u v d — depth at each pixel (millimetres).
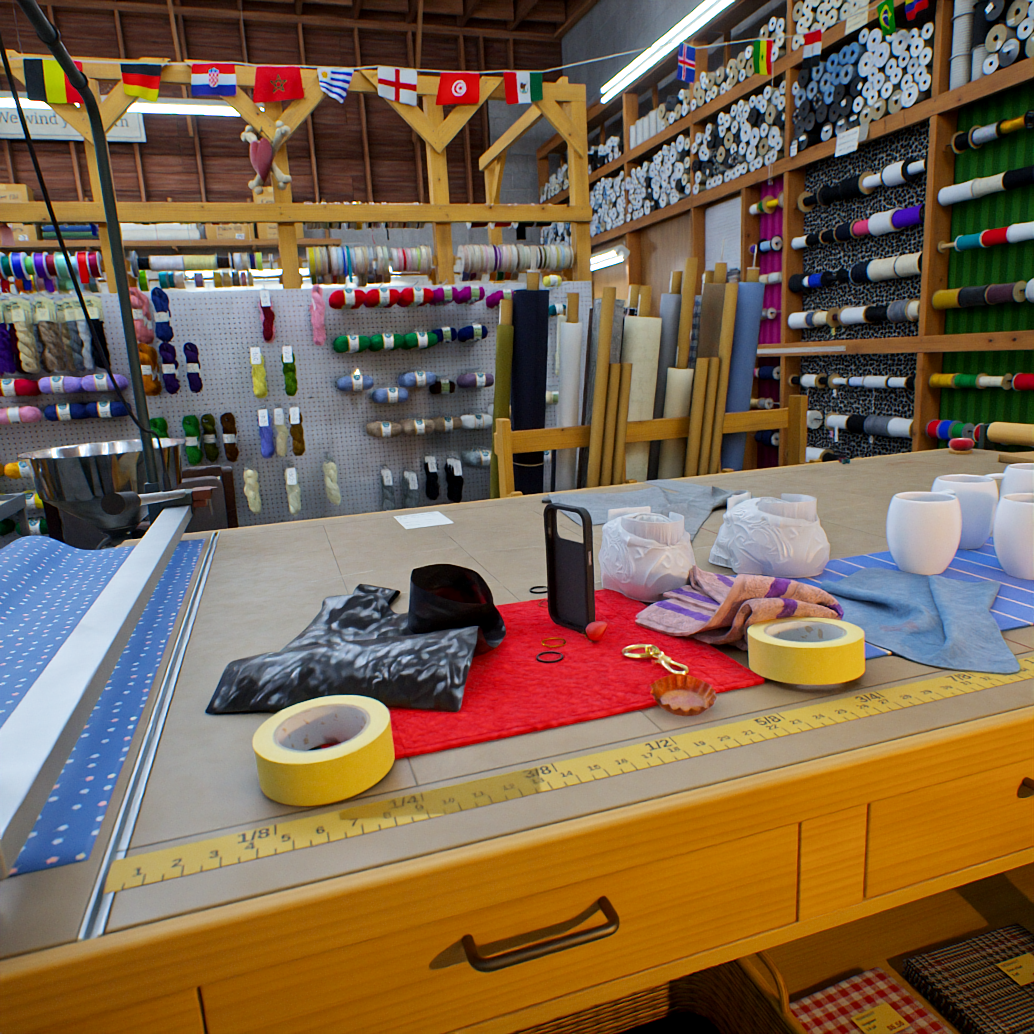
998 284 3768
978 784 771
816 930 738
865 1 4169
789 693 764
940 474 1897
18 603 1190
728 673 808
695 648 880
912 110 3974
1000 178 3581
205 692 843
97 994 474
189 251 8430
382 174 9031
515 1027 649
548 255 4390
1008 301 3639
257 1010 572
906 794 742
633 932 669
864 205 4528
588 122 7701
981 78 3587
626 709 742
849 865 736
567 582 965
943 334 4107
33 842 584
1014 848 806
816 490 1782
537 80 4154
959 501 1197
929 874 773
